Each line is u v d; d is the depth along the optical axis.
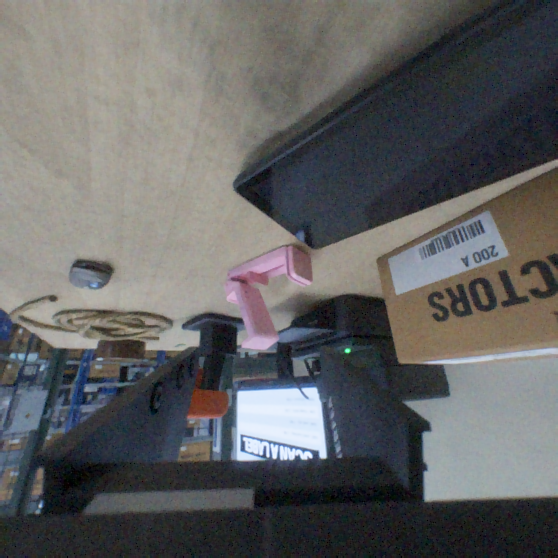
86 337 0.527
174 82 0.125
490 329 0.203
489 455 0.444
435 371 0.455
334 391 0.096
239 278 0.319
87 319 0.431
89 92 0.127
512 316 0.193
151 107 0.135
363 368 0.432
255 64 0.120
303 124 0.148
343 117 0.124
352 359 0.498
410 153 0.146
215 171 0.177
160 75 0.122
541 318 0.180
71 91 0.127
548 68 0.109
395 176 0.161
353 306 0.415
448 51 0.101
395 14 0.106
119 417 0.051
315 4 0.102
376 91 0.115
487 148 0.145
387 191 0.173
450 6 0.104
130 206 0.205
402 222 0.244
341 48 0.116
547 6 0.090
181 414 0.092
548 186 0.189
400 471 0.050
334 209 0.188
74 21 0.103
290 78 0.126
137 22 0.104
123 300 0.404
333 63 0.121
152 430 0.067
